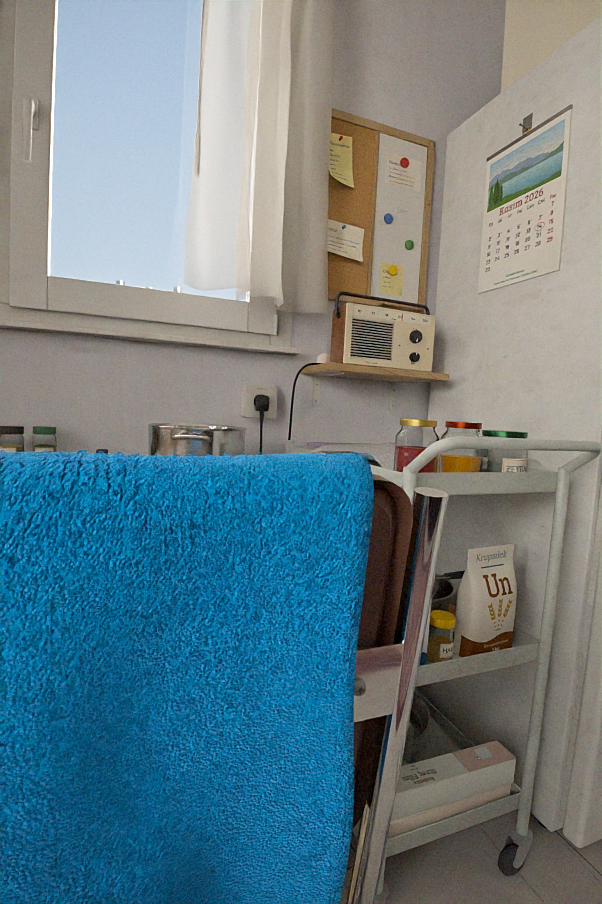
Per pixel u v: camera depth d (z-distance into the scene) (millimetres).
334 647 233
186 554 206
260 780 235
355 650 234
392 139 1281
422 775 844
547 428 989
